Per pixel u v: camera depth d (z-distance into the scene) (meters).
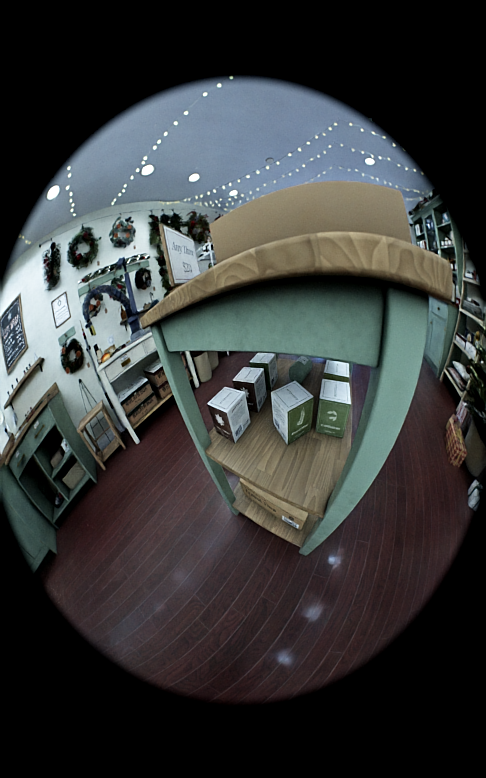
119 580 0.309
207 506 0.713
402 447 0.541
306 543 0.331
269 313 0.130
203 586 0.387
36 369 0.431
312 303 0.102
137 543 0.526
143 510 0.704
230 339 0.173
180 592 0.353
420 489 0.296
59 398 0.710
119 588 0.269
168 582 0.385
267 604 0.300
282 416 0.353
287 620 0.223
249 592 0.355
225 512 0.674
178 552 0.516
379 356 0.083
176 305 0.166
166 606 0.281
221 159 0.750
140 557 0.463
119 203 0.698
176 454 1.053
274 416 0.410
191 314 0.194
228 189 1.412
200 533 0.597
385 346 0.071
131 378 1.524
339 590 0.242
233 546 0.532
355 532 0.398
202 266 2.089
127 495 0.789
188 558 0.494
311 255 0.067
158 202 1.129
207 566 0.464
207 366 1.814
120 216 0.760
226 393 0.434
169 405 1.647
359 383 1.135
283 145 0.515
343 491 0.153
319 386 0.513
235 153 0.679
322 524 0.223
